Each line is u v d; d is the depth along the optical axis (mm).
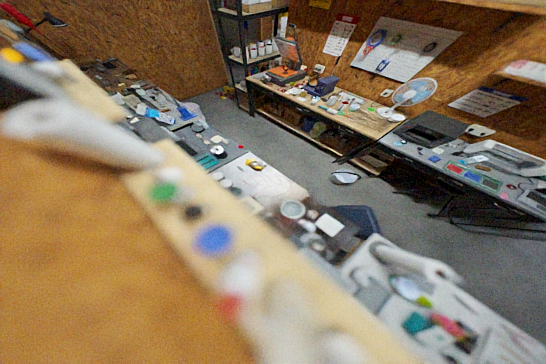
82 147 260
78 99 412
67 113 226
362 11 1033
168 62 2046
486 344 526
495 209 1347
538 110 884
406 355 238
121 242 237
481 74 916
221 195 381
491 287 1275
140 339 155
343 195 1715
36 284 136
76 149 262
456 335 500
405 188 1765
